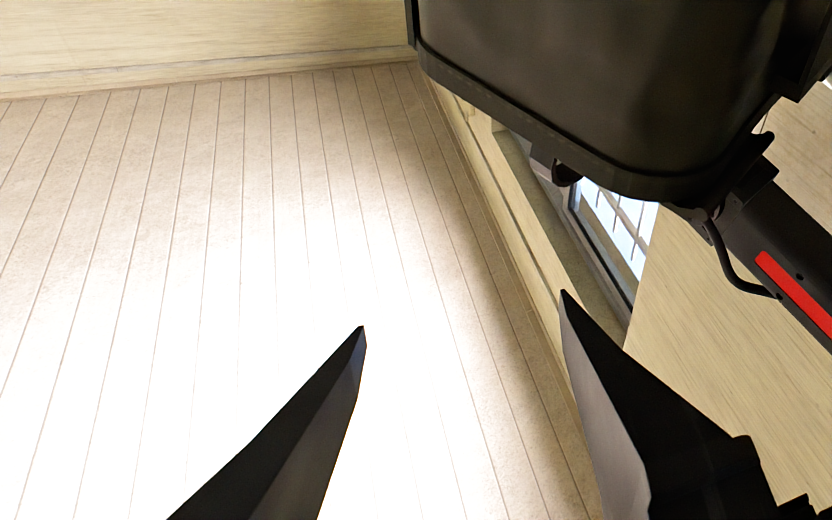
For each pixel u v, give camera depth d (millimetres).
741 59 91
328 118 2603
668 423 113
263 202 2078
